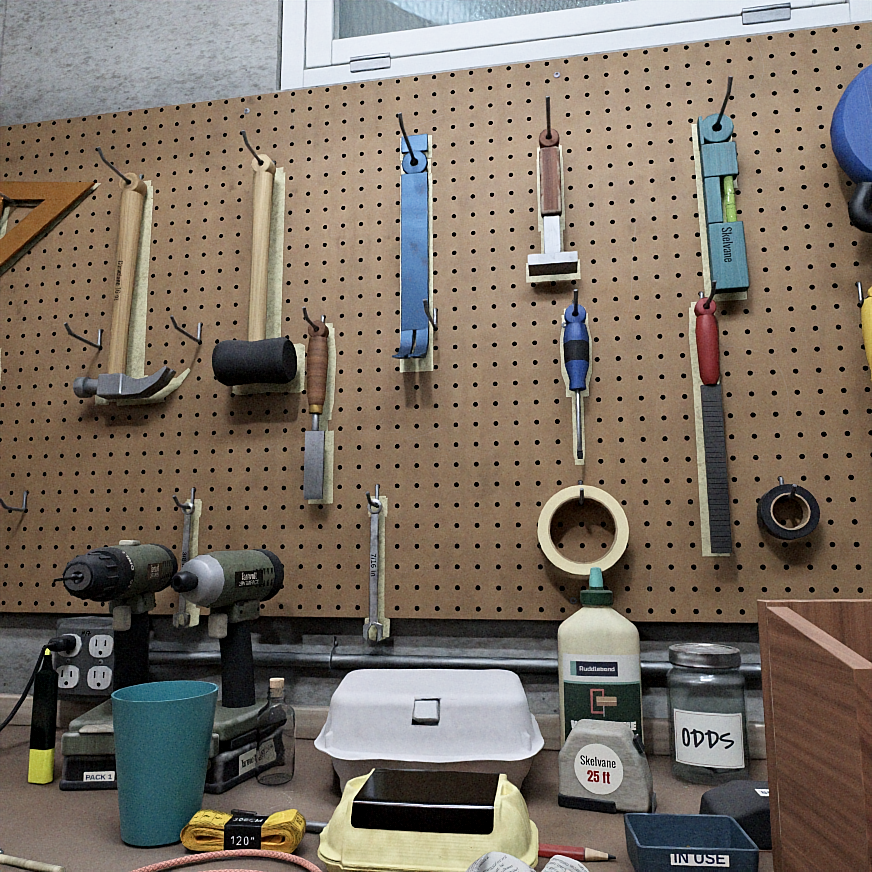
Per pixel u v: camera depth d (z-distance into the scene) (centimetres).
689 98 90.3
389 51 102.7
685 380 85.8
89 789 70.6
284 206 98.3
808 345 83.9
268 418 94.6
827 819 44.9
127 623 76.4
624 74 92.2
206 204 100.5
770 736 52.6
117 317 96.4
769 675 52.7
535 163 92.7
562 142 92.5
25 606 97.3
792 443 82.8
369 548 89.9
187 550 92.3
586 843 57.9
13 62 112.8
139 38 109.2
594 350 88.2
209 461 95.3
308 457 89.9
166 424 97.2
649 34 96.1
